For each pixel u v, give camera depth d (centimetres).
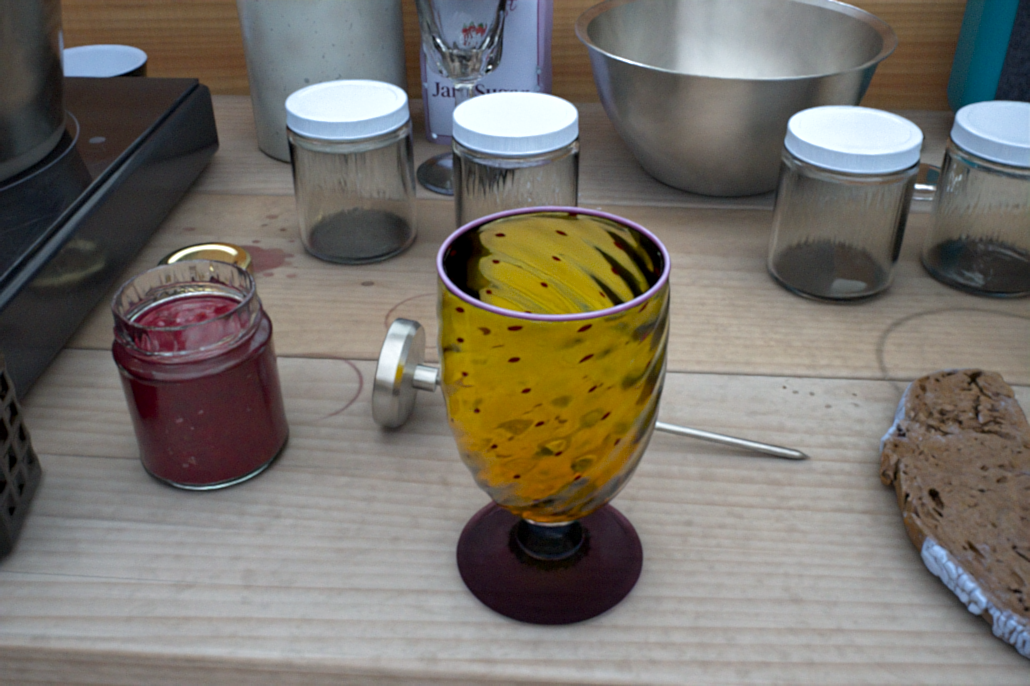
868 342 55.5
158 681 39.0
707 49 79.5
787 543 42.7
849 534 43.1
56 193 56.7
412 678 37.8
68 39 88.1
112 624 39.2
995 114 58.3
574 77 86.6
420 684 38.0
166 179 66.3
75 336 56.4
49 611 39.8
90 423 49.8
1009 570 39.0
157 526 43.7
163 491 45.6
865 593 40.3
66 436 48.9
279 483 46.0
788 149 56.9
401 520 44.0
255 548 42.6
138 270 62.7
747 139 64.5
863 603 39.9
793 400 51.1
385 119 58.9
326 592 40.5
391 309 58.6
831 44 74.9
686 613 39.5
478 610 39.7
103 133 64.1
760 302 59.1
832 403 50.9
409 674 37.7
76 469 46.9
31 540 43.0
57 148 62.1
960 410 47.9
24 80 56.6
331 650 38.1
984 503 42.3
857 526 43.5
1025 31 70.9
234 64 88.2
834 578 41.0
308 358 54.9
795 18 76.7
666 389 51.9
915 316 57.7
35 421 50.0
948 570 39.4
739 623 39.1
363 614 39.5
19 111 56.9
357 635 38.7
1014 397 48.5
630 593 40.4
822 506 44.6
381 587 40.7
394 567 41.6
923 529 40.9
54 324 52.6
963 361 53.9
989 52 72.6
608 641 38.4
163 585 40.9
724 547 42.5
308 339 56.0
